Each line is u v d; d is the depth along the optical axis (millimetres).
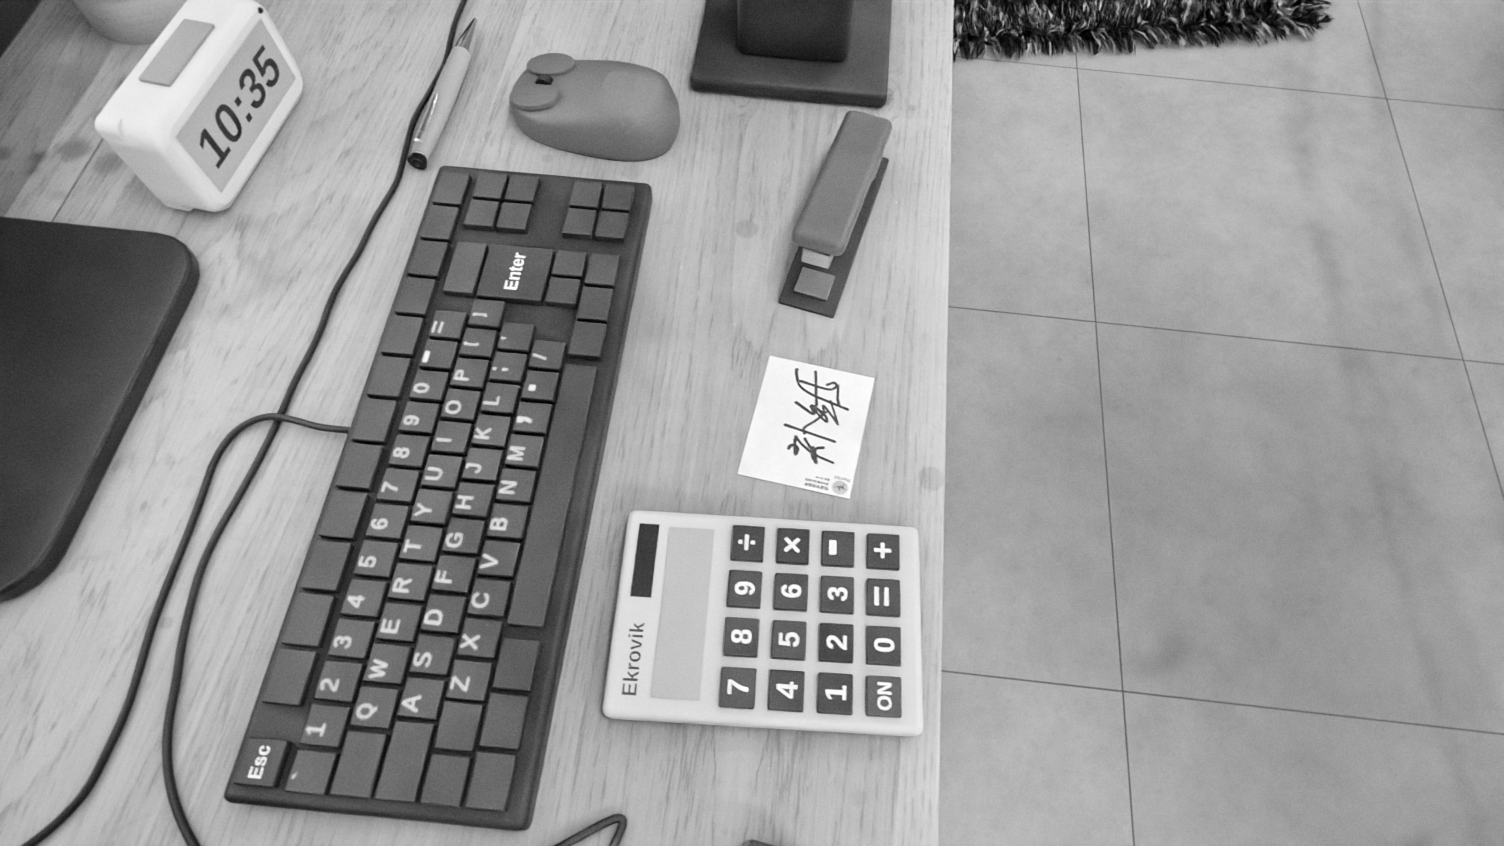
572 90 520
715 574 406
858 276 502
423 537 403
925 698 397
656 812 373
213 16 483
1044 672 1143
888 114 560
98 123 448
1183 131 1588
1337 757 1106
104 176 519
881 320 489
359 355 469
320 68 564
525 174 509
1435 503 1269
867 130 498
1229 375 1357
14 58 560
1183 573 1210
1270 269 1452
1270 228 1492
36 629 399
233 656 397
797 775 381
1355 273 1454
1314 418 1327
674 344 478
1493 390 1359
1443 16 1752
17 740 378
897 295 497
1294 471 1285
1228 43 1698
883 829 372
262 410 453
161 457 439
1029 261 1445
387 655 378
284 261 495
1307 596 1200
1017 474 1270
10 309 462
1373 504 1265
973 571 1202
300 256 497
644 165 535
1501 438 1321
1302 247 1475
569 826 369
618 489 439
